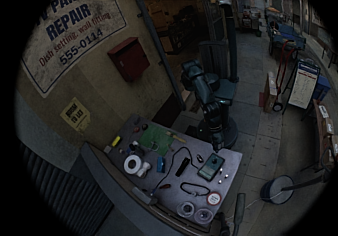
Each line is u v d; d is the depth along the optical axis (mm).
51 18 291
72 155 703
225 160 691
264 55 2592
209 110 465
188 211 515
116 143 991
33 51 273
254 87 1992
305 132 1102
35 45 270
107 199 1125
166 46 3665
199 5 3710
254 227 644
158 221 355
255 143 1367
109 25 760
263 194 822
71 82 645
